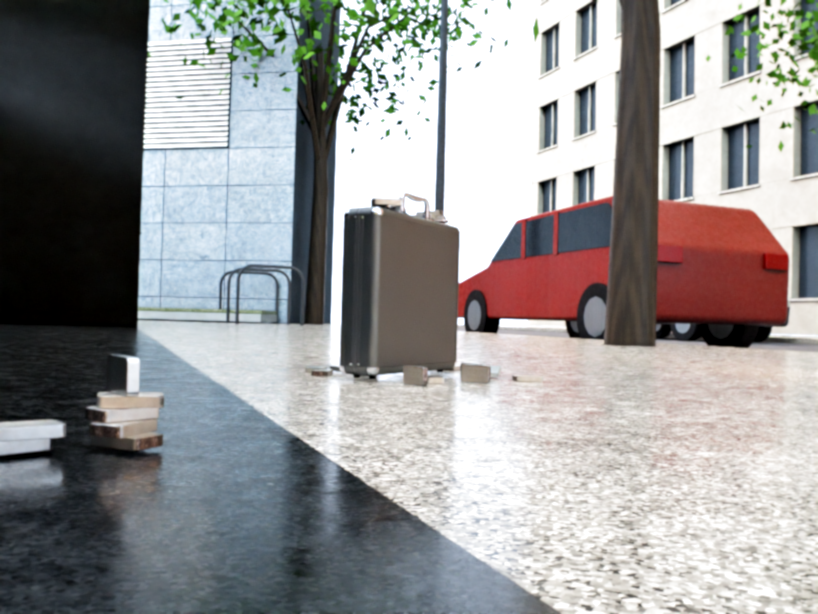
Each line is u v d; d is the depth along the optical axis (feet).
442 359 6.308
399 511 1.809
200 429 2.994
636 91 16.479
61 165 20.518
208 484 2.033
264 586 1.277
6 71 20.019
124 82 21.089
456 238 6.486
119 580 1.279
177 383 4.906
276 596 1.233
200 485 2.018
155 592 1.230
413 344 5.897
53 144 20.444
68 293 20.586
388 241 5.561
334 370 6.246
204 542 1.514
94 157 20.817
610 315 16.598
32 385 4.479
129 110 21.139
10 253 20.071
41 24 20.319
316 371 5.838
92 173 20.800
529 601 1.241
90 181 20.782
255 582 1.295
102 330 17.260
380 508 1.833
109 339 12.010
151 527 1.606
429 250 6.087
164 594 1.223
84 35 20.711
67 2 20.550
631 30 16.645
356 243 5.517
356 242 5.517
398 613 1.177
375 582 1.314
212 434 2.880
